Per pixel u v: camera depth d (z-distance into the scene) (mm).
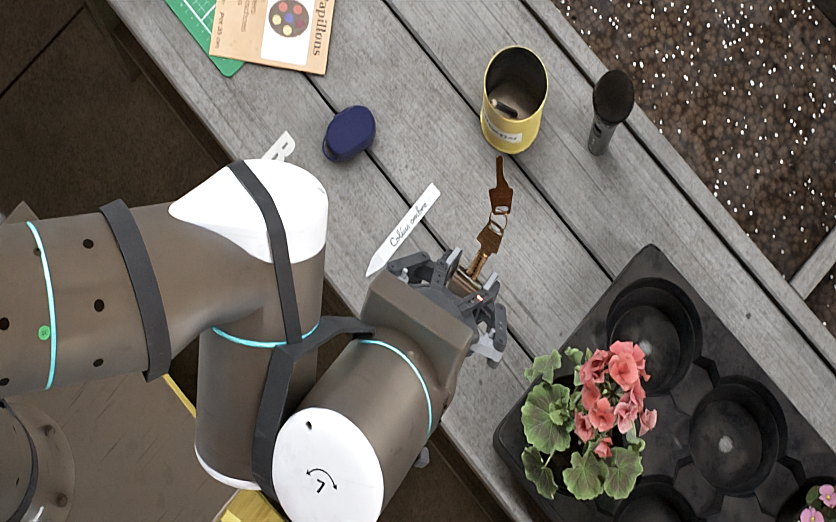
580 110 1795
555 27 1801
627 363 1462
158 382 1785
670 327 1746
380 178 1782
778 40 1901
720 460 1716
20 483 1598
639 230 1769
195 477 1764
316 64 1802
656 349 1739
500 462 1721
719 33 1908
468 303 1387
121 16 1830
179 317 1102
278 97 1801
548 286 1757
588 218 1772
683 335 1732
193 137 2516
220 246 1117
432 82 1803
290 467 1156
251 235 1122
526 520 1709
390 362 1212
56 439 1756
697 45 1907
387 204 1776
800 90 1889
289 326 1156
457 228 1770
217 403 1186
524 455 1596
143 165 2720
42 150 2726
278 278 1134
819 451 1655
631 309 1751
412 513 2605
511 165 1784
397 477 1174
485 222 1772
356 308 1754
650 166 1782
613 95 1611
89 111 2739
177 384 2648
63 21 2770
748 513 1644
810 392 1733
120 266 1079
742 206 1862
